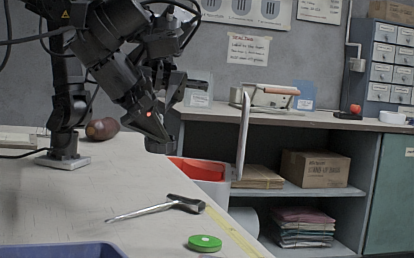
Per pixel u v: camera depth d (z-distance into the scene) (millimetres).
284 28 3303
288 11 3292
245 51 3270
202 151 3276
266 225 3483
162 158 1394
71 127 1184
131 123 810
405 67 3279
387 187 3043
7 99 2928
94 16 763
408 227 3145
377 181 3016
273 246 3130
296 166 3093
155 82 956
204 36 3186
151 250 782
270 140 3389
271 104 3058
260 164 3397
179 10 1007
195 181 1935
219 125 3278
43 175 1109
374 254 3130
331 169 3079
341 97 3486
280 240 3145
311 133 3463
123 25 764
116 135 1637
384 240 3106
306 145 3467
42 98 2984
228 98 3291
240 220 2984
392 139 2997
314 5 3335
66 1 753
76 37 773
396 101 3299
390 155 3011
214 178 2123
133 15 760
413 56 3284
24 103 2959
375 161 3013
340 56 3459
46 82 2975
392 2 3226
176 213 966
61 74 1168
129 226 872
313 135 3469
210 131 3269
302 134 3445
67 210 912
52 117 1173
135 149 1467
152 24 934
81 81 1184
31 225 819
